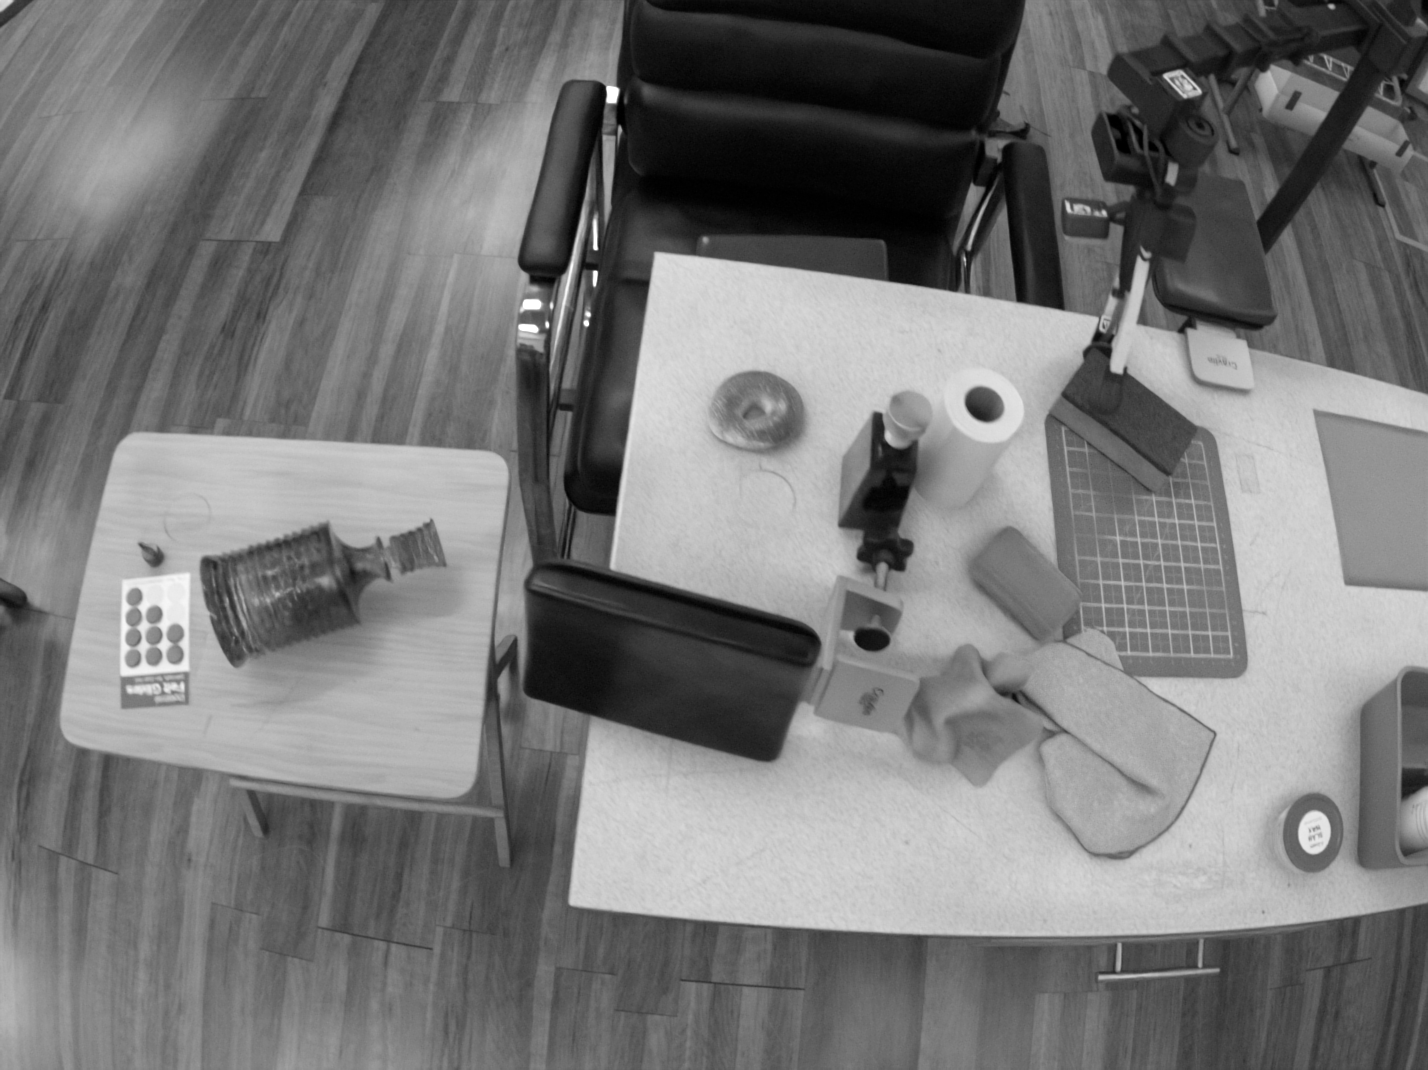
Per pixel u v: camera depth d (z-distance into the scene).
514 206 2.109
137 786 1.580
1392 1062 1.521
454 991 1.517
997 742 0.978
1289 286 2.247
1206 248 1.227
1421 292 2.325
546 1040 1.500
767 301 1.170
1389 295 2.295
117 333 1.919
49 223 2.023
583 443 1.374
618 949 1.570
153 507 1.096
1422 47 2.459
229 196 2.075
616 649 0.887
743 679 0.879
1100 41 2.530
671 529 1.052
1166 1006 1.585
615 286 1.452
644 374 1.119
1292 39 0.933
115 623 1.038
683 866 0.925
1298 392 1.202
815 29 1.281
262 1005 1.464
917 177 1.433
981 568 1.034
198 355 1.913
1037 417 1.143
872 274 1.375
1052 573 1.032
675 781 0.955
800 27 1.280
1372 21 0.997
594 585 0.846
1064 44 2.501
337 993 1.491
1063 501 1.101
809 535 1.063
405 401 1.911
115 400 1.859
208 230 2.035
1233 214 1.255
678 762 0.962
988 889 0.937
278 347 1.934
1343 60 2.212
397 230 2.064
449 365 1.948
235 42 2.280
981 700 0.936
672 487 1.070
